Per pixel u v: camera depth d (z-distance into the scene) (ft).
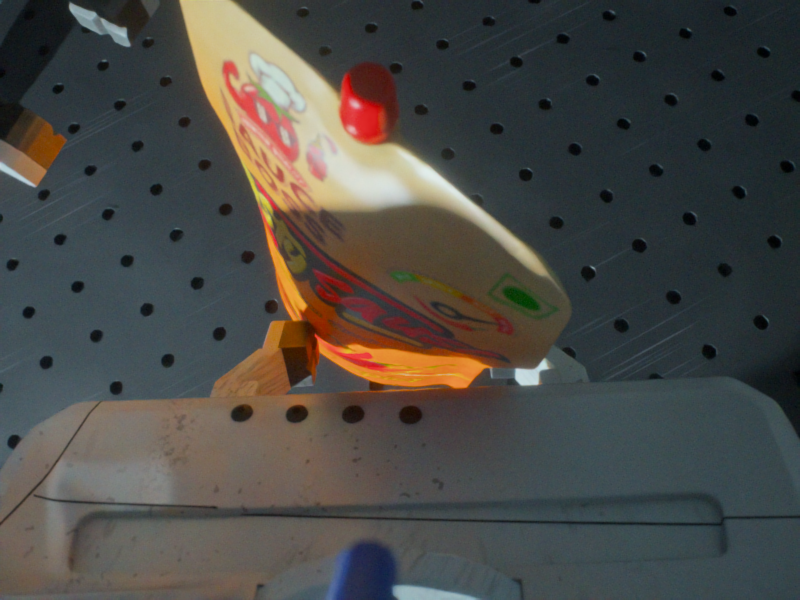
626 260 1.653
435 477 0.459
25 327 1.747
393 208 0.343
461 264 0.347
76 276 1.772
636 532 0.419
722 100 1.742
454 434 0.492
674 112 1.745
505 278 0.334
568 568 0.392
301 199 0.419
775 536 0.398
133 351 1.704
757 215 1.654
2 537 0.420
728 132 1.717
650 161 1.715
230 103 0.401
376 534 0.432
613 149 1.733
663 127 1.737
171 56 1.927
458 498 0.442
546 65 1.813
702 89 1.755
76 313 1.745
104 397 1.679
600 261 1.659
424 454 0.477
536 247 1.682
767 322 1.591
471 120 1.789
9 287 1.782
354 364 0.773
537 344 0.409
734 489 0.431
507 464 0.464
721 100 1.742
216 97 0.466
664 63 1.784
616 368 1.588
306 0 1.936
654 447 0.467
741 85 1.749
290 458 0.483
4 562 0.404
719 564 0.386
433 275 0.373
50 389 1.697
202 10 0.333
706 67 1.771
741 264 1.626
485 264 0.335
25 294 1.772
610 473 0.451
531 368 0.487
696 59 1.779
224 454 0.490
